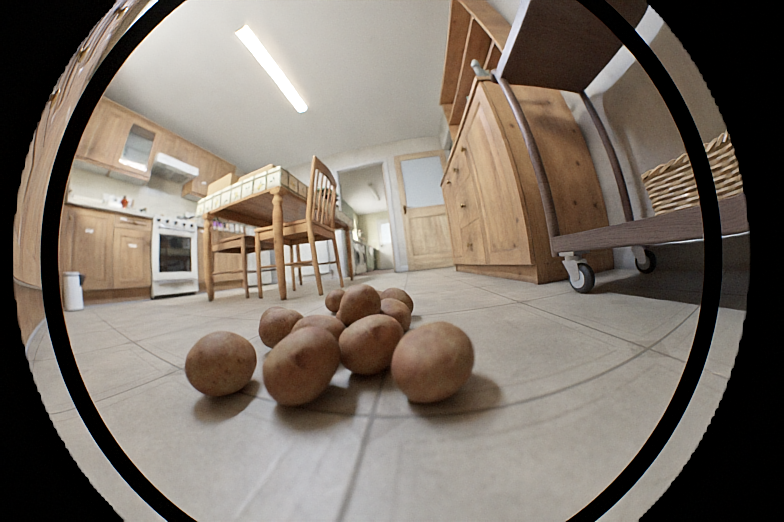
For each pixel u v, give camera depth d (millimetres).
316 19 952
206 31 662
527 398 108
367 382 177
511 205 599
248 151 2642
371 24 1083
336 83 1763
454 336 143
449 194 1462
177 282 1453
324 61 1436
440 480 63
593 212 471
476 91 605
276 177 890
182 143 1621
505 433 84
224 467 61
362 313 252
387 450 91
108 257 747
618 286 274
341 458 85
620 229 189
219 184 1029
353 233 7081
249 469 65
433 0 826
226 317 524
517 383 130
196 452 63
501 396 121
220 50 923
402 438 100
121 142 810
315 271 995
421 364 126
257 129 2216
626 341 111
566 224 494
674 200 98
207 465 57
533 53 286
